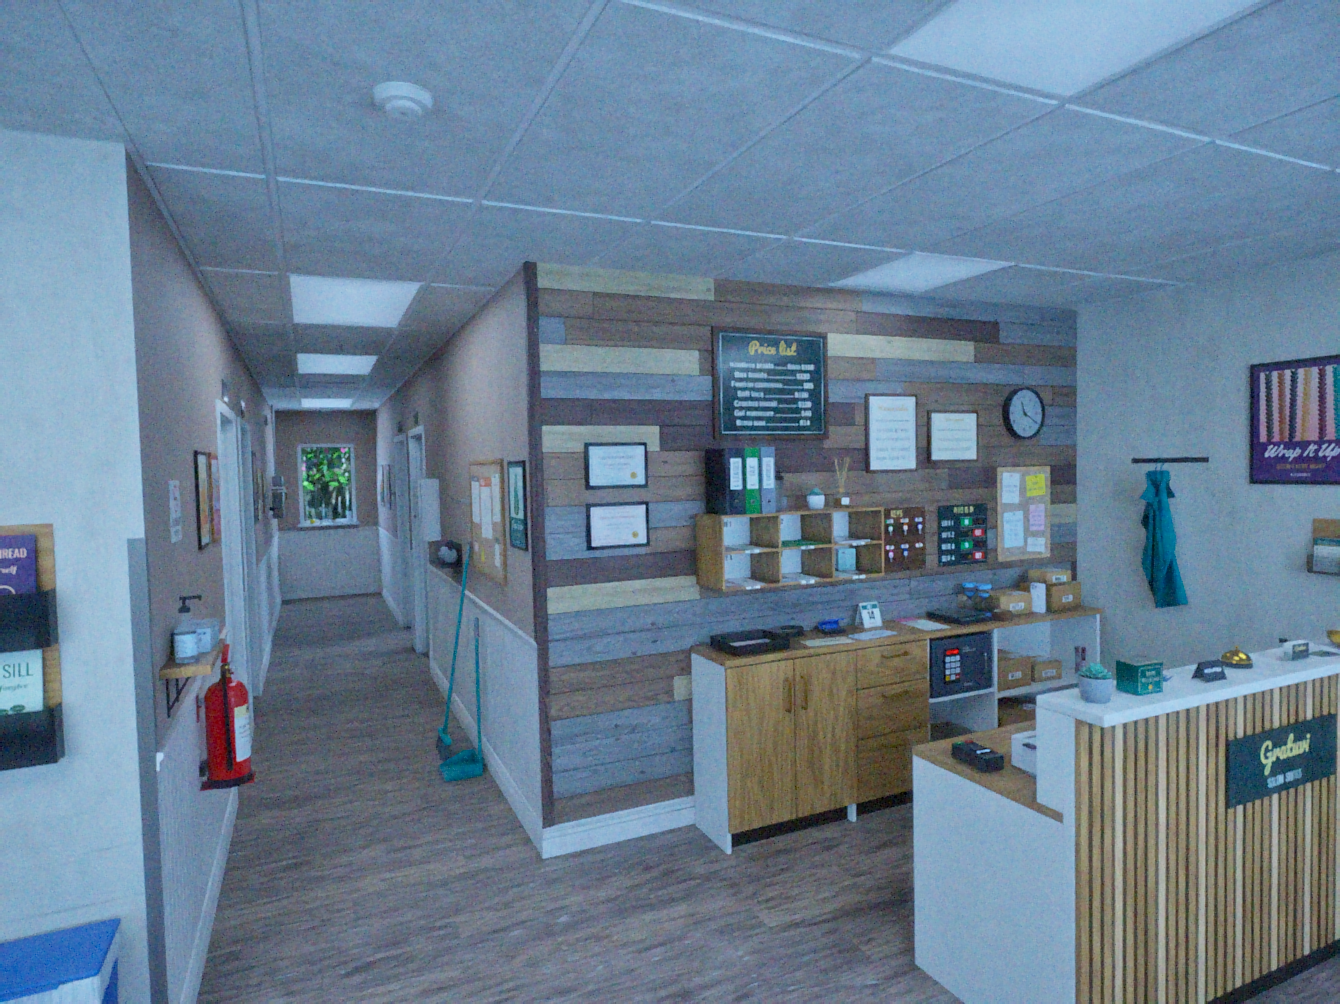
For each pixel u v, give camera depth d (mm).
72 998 1855
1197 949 2293
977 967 2411
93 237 2064
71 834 2080
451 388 5202
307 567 10919
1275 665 2425
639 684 3618
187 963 2508
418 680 6453
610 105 1913
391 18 1526
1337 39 1686
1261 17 1594
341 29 1560
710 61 1716
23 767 1973
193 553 3002
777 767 3521
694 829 3690
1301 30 1647
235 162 2206
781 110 1962
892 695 3736
